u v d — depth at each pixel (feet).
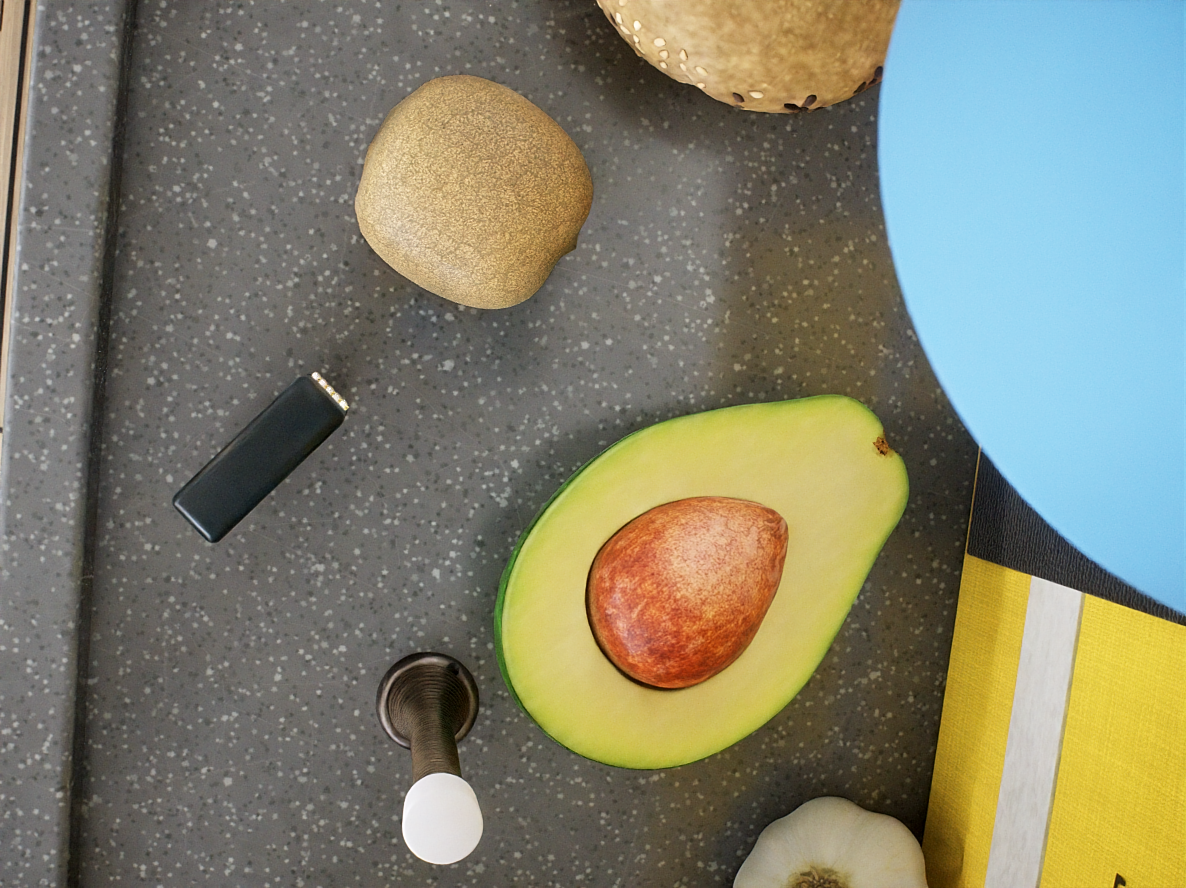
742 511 1.012
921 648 1.180
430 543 1.112
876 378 1.157
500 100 0.988
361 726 1.114
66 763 1.036
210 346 1.076
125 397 1.069
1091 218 0.166
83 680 1.062
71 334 1.013
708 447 1.044
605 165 1.111
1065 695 0.962
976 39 0.188
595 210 1.113
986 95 0.185
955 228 0.203
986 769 1.074
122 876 1.094
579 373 1.120
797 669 1.057
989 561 1.103
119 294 1.063
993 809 1.054
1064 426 0.198
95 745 1.084
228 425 1.082
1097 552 0.222
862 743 1.178
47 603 1.024
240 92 1.066
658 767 1.005
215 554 1.088
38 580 1.021
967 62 0.192
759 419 1.064
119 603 1.079
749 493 1.054
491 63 1.092
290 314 1.083
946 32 0.201
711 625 0.961
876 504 1.099
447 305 1.101
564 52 1.100
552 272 1.111
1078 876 0.921
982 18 0.187
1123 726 0.891
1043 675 0.996
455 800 0.858
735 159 1.127
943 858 1.129
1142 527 0.203
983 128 0.188
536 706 0.973
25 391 1.011
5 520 1.015
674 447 1.033
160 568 1.082
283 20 1.066
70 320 1.012
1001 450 0.221
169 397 1.074
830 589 1.075
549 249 1.007
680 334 1.130
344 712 1.112
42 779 1.032
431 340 1.101
